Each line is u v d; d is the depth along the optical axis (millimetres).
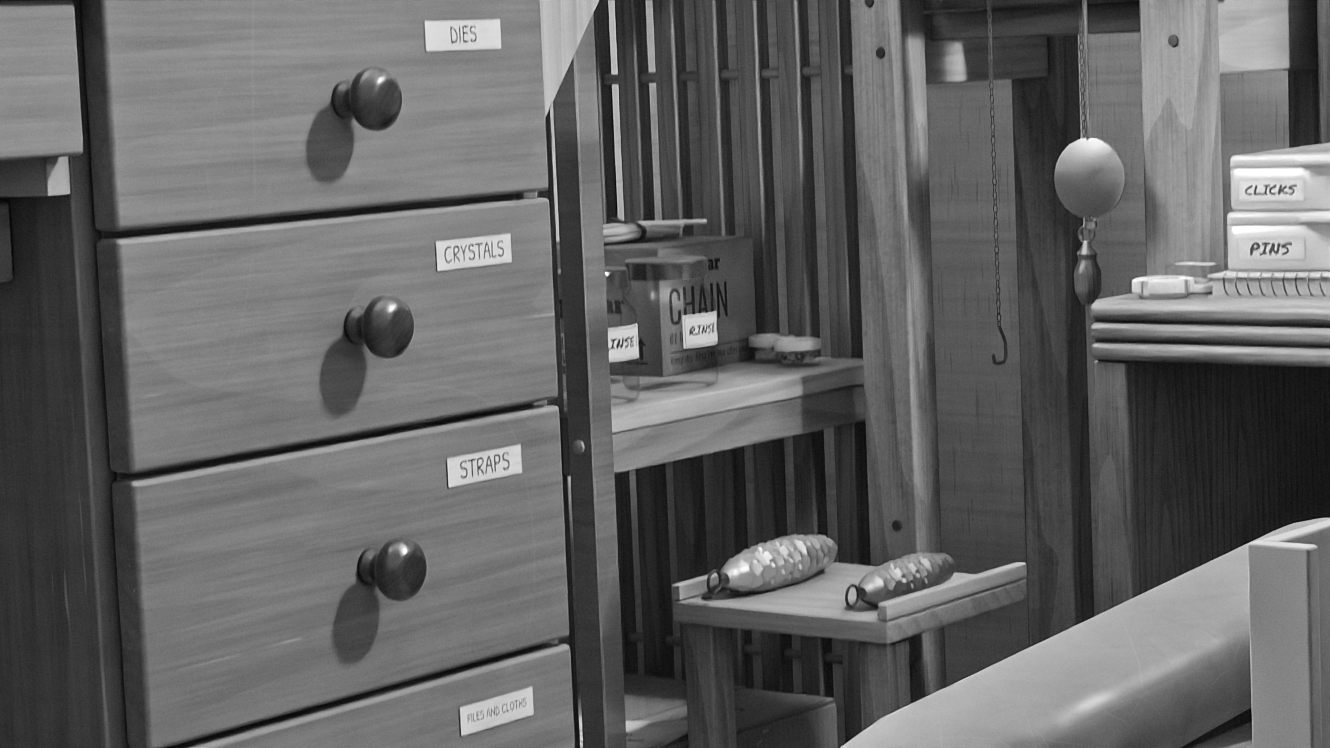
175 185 1512
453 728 1688
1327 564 628
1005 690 661
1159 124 2104
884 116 2244
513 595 1724
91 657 1513
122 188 1485
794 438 2481
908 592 2129
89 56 1481
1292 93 2283
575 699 2178
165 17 1503
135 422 1496
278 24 1564
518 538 1726
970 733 635
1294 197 1929
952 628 2797
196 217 1524
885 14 2234
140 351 1497
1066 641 696
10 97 1431
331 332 1602
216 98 1532
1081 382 2449
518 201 1719
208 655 1540
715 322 2271
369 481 1628
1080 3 2173
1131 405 1940
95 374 1500
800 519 2487
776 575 2193
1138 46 2611
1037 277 2438
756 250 2484
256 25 1552
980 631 2778
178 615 1523
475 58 1684
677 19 2518
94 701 1516
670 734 2312
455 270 1677
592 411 2122
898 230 2248
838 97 2417
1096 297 2177
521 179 1718
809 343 2379
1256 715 614
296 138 1577
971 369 2753
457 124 1675
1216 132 2106
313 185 1588
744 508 2539
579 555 2141
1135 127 2622
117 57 1479
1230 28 2134
